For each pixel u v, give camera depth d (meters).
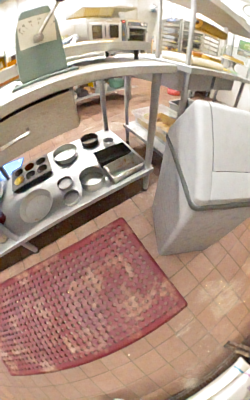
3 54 1.377
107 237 0.982
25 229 0.746
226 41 1.449
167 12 1.642
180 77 0.659
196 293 0.780
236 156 0.351
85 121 1.853
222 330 0.612
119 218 1.068
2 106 0.254
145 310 0.738
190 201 0.415
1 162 0.367
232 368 0.305
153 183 1.250
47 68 0.324
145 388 0.406
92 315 0.703
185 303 0.745
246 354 0.326
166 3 1.388
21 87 0.312
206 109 0.315
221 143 0.340
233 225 0.583
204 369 0.454
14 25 0.979
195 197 0.393
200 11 0.337
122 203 1.143
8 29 0.972
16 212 0.805
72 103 0.392
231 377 0.247
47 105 0.348
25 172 0.942
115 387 0.412
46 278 0.808
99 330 0.652
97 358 0.543
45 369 0.426
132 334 0.643
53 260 0.880
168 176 0.638
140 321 0.690
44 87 0.296
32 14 0.125
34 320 0.644
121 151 1.091
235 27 0.382
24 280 0.780
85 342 0.608
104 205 1.132
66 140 1.614
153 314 0.713
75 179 0.946
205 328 0.642
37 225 0.763
